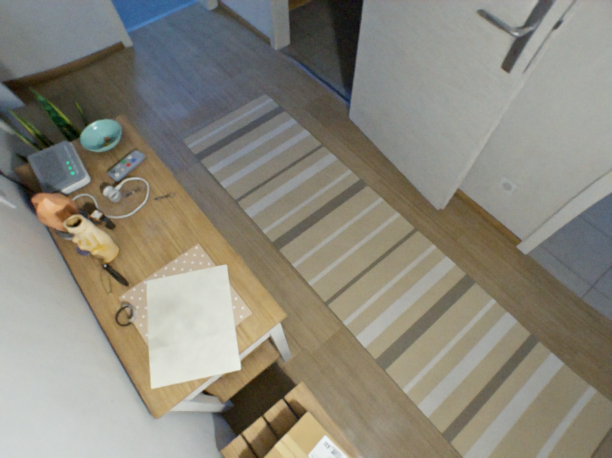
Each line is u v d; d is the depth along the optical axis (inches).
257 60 101.63
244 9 104.39
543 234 66.54
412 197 80.03
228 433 54.67
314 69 99.82
